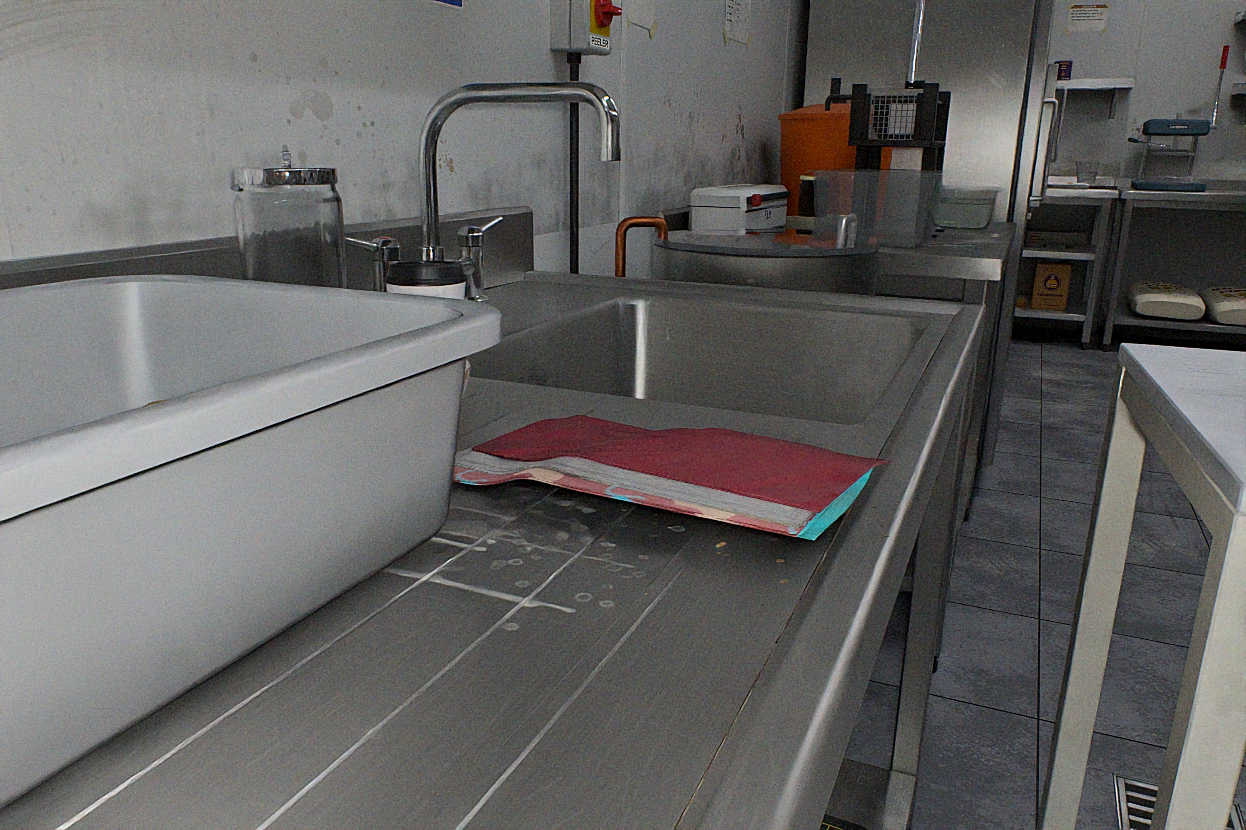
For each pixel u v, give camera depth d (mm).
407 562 466
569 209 1602
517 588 440
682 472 537
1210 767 518
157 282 580
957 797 1618
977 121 2672
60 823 281
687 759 318
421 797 298
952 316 1179
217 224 914
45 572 278
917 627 1307
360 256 1084
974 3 2599
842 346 1218
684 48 1999
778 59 2686
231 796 297
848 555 452
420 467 458
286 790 298
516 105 1399
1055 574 2480
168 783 302
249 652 376
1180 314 5096
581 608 422
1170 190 5088
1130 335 5767
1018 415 3976
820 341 1228
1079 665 888
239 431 316
